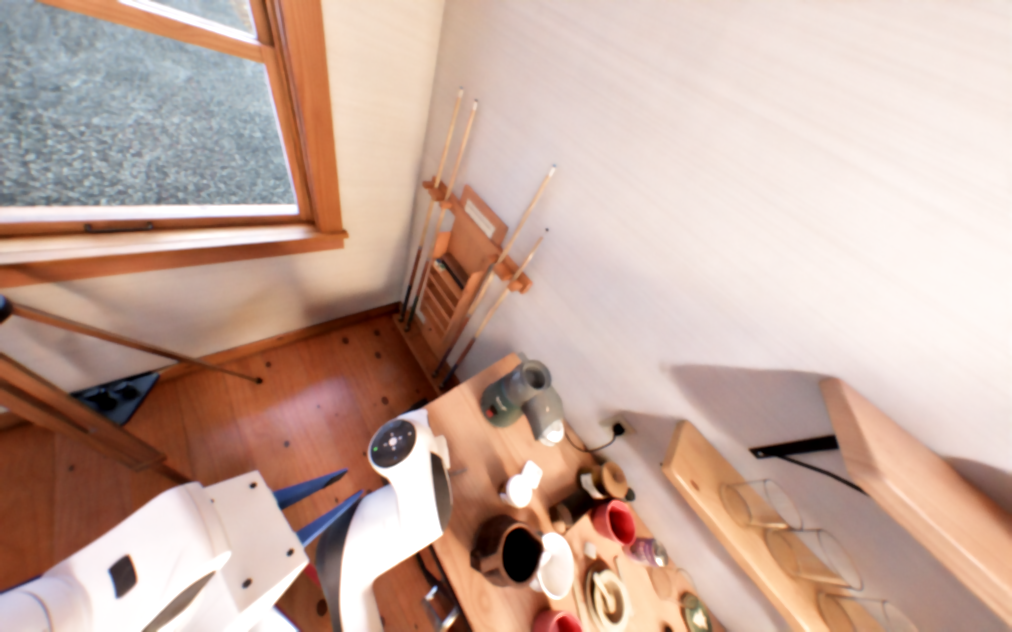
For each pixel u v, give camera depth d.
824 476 0.495
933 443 0.392
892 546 0.456
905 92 0.328
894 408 0.409
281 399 1.373
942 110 0.314
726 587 0.713
